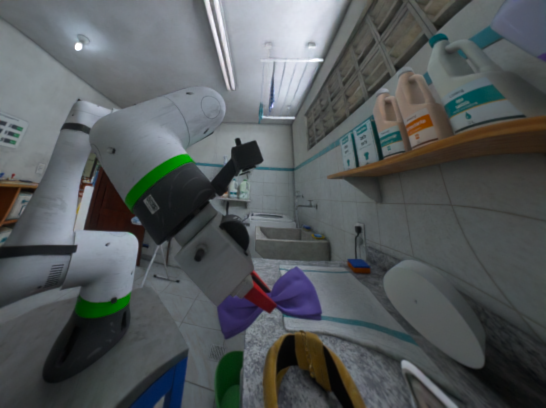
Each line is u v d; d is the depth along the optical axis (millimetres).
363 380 244
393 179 667
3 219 1094
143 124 222
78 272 316
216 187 218
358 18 974
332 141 1371
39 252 288
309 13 1170
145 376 275
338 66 1354
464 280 374
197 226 183
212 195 216
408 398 241
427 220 474
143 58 1756
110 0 1154
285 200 2542
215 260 150
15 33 1369
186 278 1983
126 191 183
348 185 1055
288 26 1291
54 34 1451
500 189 323
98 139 204
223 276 144
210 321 1240
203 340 1036
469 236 365
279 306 158
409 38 648
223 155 2864
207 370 854
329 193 1339
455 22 415
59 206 353
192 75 1978
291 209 2475
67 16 1268
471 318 310
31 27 1360
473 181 364
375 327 325
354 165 788
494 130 221
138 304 446
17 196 1209
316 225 1551
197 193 190
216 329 1153
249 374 234
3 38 1287
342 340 297
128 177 184
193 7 1206
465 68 339
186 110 272
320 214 1484
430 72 393
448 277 401
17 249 275
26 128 1505
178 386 298
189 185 193
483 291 350
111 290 345
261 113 2070
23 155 1475
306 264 731
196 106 287
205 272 145
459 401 257
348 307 389
